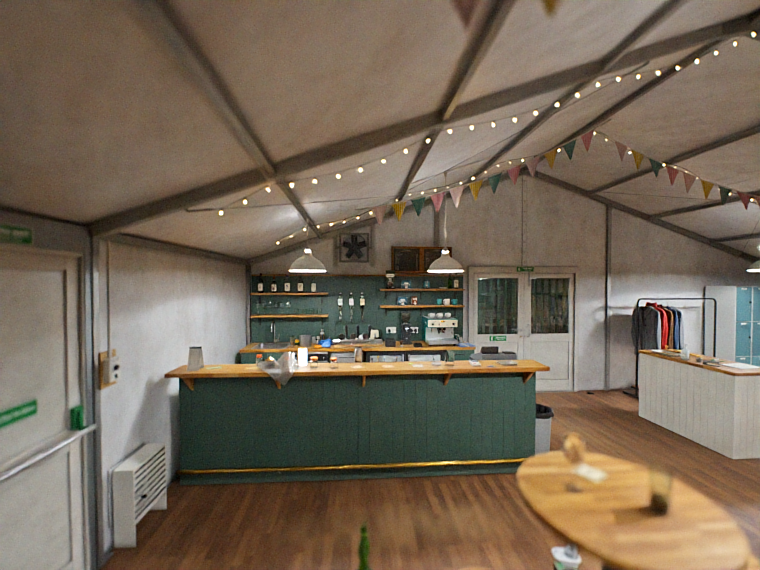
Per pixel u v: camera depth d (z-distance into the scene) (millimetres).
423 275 5192
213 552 2203
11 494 1570
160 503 2616
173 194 2031
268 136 1743
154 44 992
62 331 1859
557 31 1671
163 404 2882
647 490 1220
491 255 5403
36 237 1665
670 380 4024
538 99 2551
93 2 817
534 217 5447
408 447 3079
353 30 1195
